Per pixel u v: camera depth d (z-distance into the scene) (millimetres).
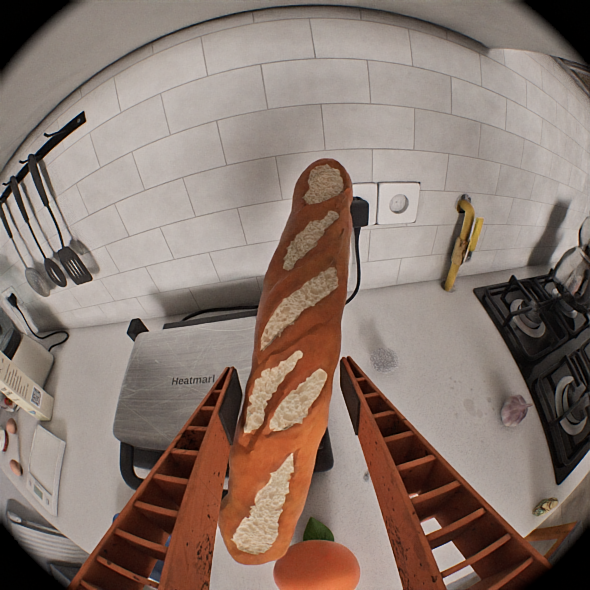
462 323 423
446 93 236
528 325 370
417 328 434
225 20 154
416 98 252
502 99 213
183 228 389
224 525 69
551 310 365
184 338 328
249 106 263
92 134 230
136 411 245
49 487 175
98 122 219
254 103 261
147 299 496
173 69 198
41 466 204
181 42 167
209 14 130
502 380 315
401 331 435
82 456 272
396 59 207
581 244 269
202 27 156
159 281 464
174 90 224
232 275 473
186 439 64
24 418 295
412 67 213
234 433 86
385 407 73
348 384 91
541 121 211
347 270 119
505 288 461
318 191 137
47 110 140
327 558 134
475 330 404
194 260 439
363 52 205
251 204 375
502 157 301
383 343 423
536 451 195
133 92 206
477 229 353
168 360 301
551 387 258
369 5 130
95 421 336
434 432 290
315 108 273
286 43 196
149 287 473
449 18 102
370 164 337
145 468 253
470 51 161
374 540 189
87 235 359
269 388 94
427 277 516
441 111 262
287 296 106
